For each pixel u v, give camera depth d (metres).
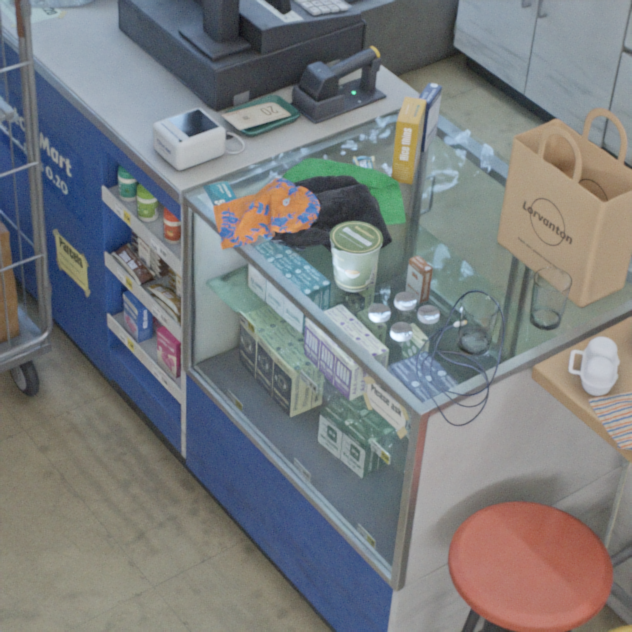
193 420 3.645
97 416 4.011
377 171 3.269
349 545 3.230
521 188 3.043
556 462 3.227
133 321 3.757
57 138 3.693
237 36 3.470
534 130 3.038
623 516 3.469
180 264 3.397
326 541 3.310
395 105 3.523
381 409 2.922
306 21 3.478
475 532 2.959
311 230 3.131
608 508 3.500
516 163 3.028
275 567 3.664
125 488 3.831
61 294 4.037
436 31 5.283
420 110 3.241
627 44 4.602
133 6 3.595
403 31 5.184
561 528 2.979
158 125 3.288
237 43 3.456
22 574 3.615
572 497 3.359
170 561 3.667
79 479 3.845
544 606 2.835
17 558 3.649
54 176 3.791
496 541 2.945
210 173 3.291
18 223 3.781
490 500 3.147
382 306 2.984
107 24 3.714
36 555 3.659
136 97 3.489
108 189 3.597
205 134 3.272
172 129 3.278
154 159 3.318
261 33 3.418
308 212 3.129
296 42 3.493
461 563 2.900
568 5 4.741
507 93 5.236
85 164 3.617
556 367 2.898
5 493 3.797
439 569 3.177
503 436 3.032
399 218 3.203
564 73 4.866
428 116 3.331
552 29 4.838
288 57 3.497
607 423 2.793
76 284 3.928
